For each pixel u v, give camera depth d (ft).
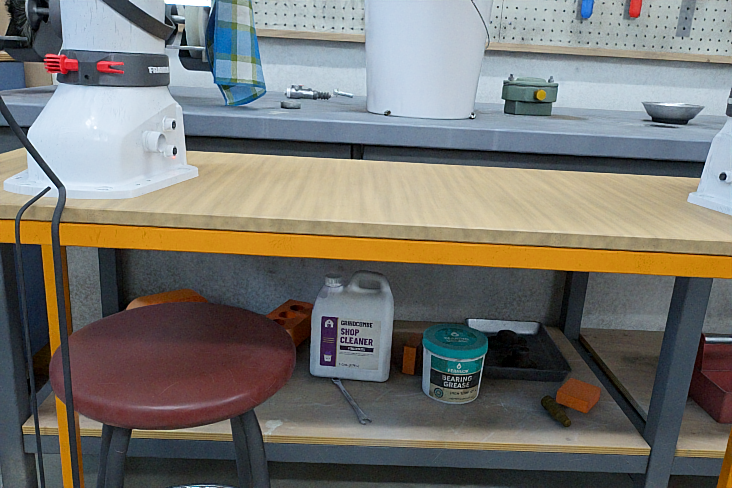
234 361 2.742
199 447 4.375
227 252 2.057
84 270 6.283
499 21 5.632
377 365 5.081
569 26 5.657
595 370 5.696
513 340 5.851
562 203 2.461
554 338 6.152
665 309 6.543
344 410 4.705
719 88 5.921
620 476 5.483
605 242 2.053
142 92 2.349
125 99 2.282
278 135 3.640
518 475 5.418
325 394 4.910
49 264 3.261
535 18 5.631
